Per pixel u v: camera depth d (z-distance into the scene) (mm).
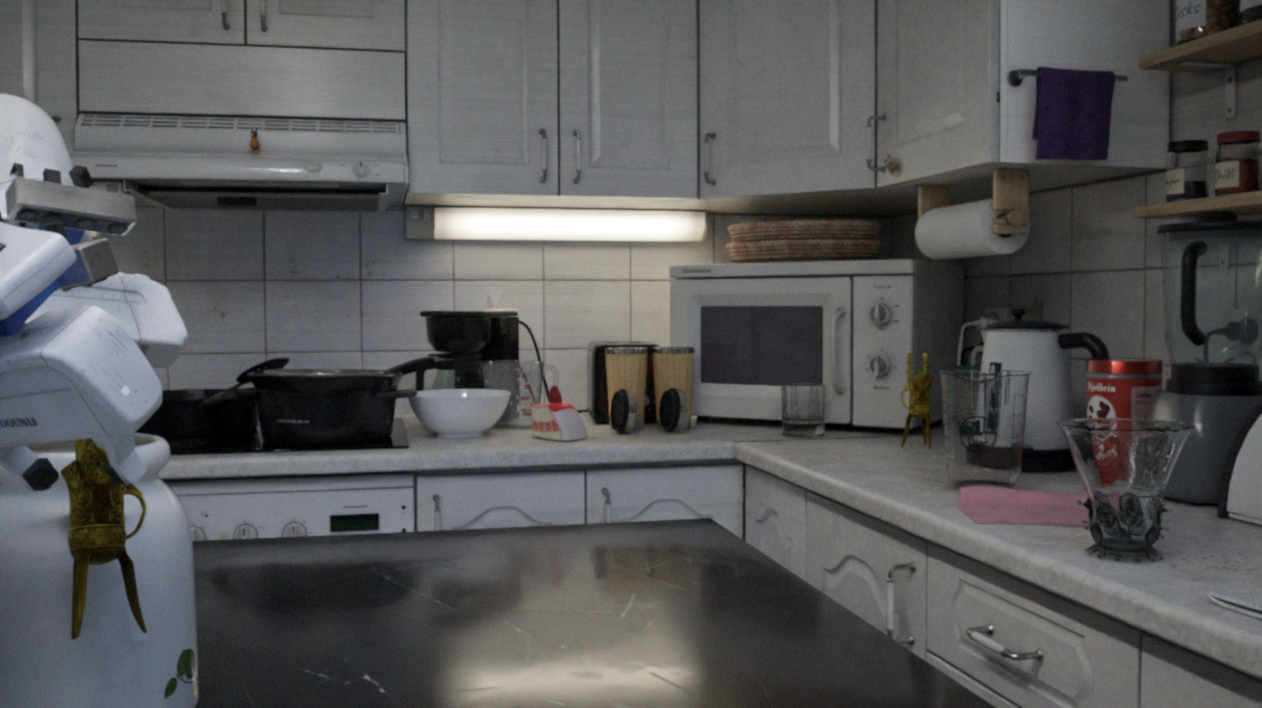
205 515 1832
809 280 2172
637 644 1105
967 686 1274
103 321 666
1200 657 906
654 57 2250
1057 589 1051
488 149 2181
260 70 2075
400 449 1920
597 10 2220
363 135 2092
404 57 2136
